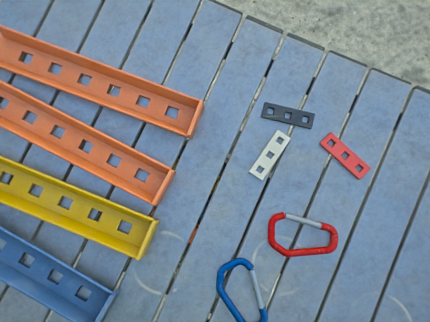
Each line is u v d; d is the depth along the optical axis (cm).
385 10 123.5
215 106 43.1
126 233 41.2
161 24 44.2
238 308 40.6
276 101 43.1
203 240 41.4
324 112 42.9
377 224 41.5
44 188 41.6
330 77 43.3
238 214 41.7
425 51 121.9
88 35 44.2
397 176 42.0
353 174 41.7
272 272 40.9
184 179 42.2
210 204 41.9
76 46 44.0
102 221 41.1
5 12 44.5
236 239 41.4
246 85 43.4
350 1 124.0
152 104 42.5
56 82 42.5
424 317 40.4
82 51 44.0
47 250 41.4
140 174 42.3
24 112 42.6
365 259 41.1
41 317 40.7
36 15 44.4
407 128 42.6
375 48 122.2
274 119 42.4
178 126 42.1
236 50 43.8
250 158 42.4
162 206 41.9
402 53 121.9
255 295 40.7
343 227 41.5
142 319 40.6
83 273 41.1
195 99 40.8
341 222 41.5
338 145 41.9
